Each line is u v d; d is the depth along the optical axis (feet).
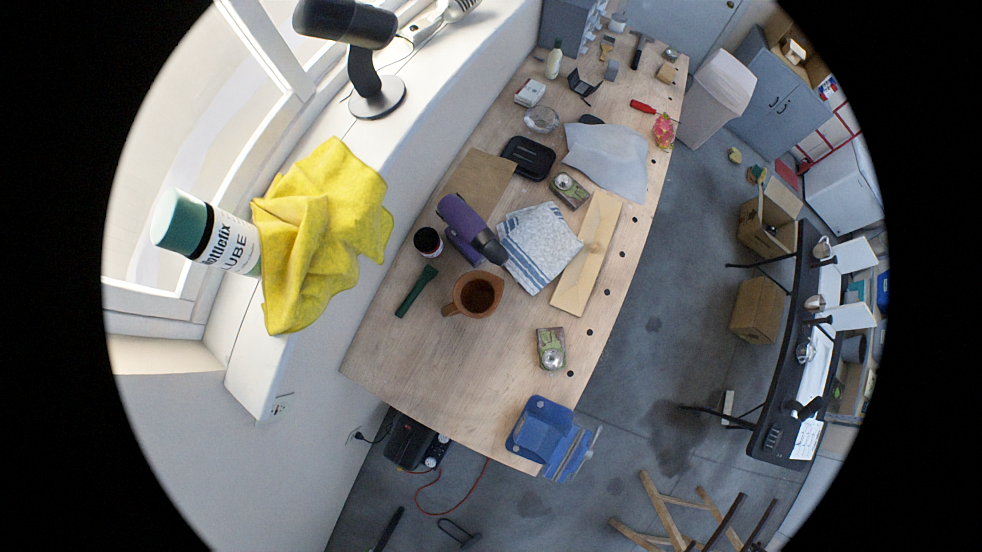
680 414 4.985
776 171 6.013
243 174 1.065
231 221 0.810
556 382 2.408
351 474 4.342
